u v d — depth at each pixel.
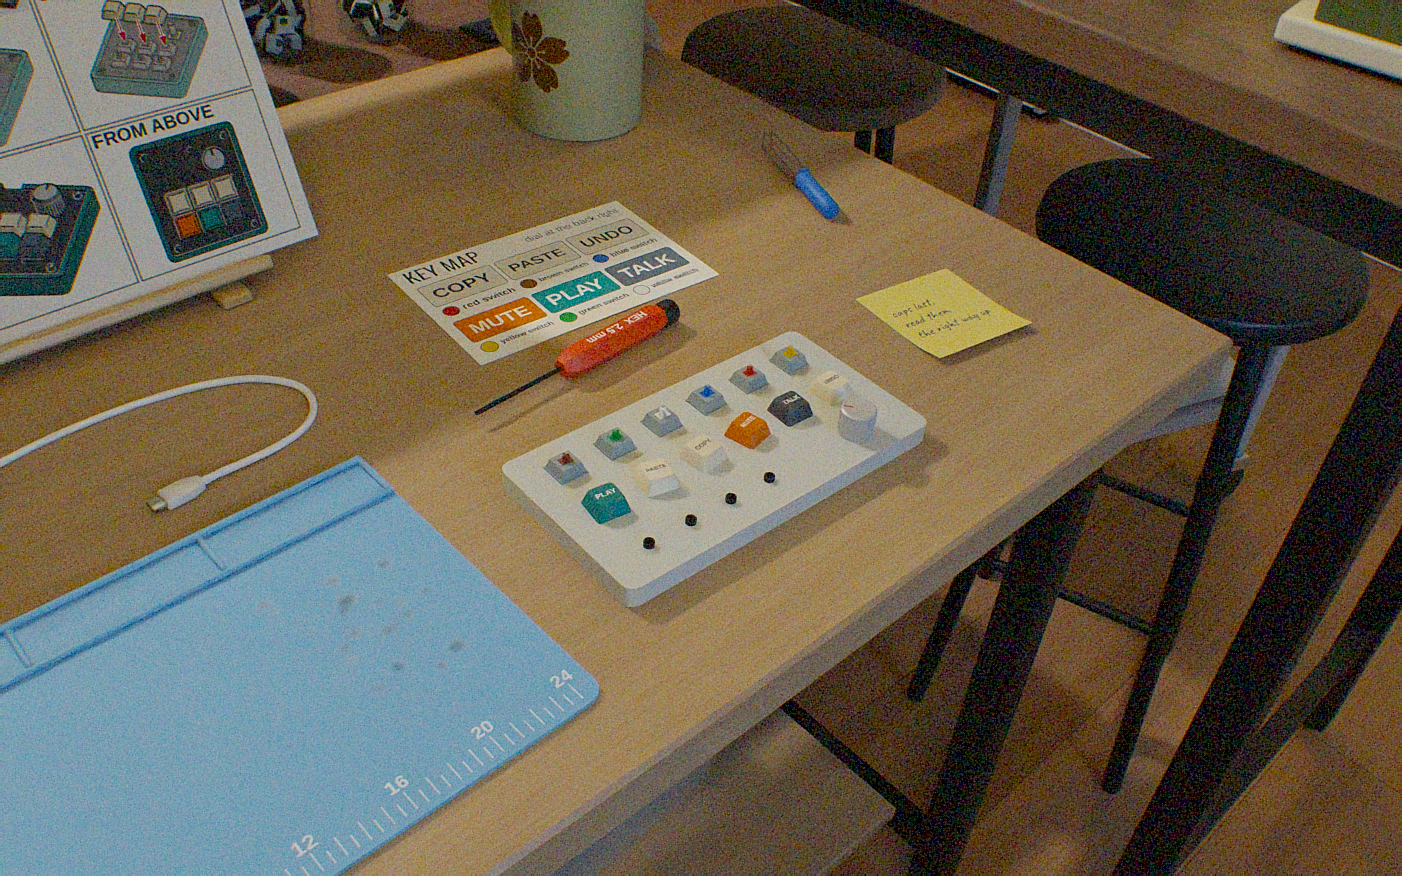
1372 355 2.152
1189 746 0.947
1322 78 0.720
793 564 0.573
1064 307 0.761
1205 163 0.759
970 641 1.572
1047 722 1.477
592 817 0.471
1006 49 0.834
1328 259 1.114
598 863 1.034
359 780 0.464
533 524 0.583
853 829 1.075
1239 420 1.119
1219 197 1.196
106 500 0.577
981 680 0.941
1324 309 1.044
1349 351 2.157
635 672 0.517
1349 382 2.082
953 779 1.017
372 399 0.649
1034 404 0.681
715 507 0.582
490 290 0.735
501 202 0.820
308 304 0.713
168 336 0.681
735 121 0.939
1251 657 0.870
